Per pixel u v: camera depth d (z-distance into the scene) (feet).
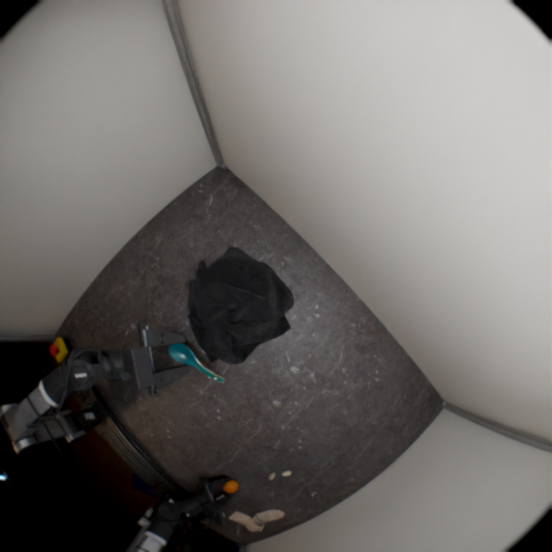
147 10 0.367
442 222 0.609
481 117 0.250
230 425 1.593
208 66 0.852
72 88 0.492
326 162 0.917
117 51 0.508
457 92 0.255
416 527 0.547
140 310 1.803
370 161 0.703
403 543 0.459
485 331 0.671
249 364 1.716
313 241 1.788
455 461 0.892
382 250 1.068
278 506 1.362
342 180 0.929
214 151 1.831
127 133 1.071
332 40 0.369
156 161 1.490
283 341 1.757
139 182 1.522
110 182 1.275
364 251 1.233
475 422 1.040
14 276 0.871
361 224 1.066
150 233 1.964
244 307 1.474
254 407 1.634
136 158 1.309
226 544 2.451
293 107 0.766
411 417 1.569
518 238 0.346
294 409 1.629
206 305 1.428
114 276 1.872
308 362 1.718
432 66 0.248
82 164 0.954
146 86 0.870
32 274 1.060
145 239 1.951
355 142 0.686
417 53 0.246
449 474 0.822
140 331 1.117
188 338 1.757
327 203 1.189
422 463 1.166
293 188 1.376
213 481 1.254
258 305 1.428
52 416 0.496
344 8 0.237
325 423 1.595
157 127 1.225
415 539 0.433
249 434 1.575
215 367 1.707
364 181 0.816
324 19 0.306
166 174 1.696
